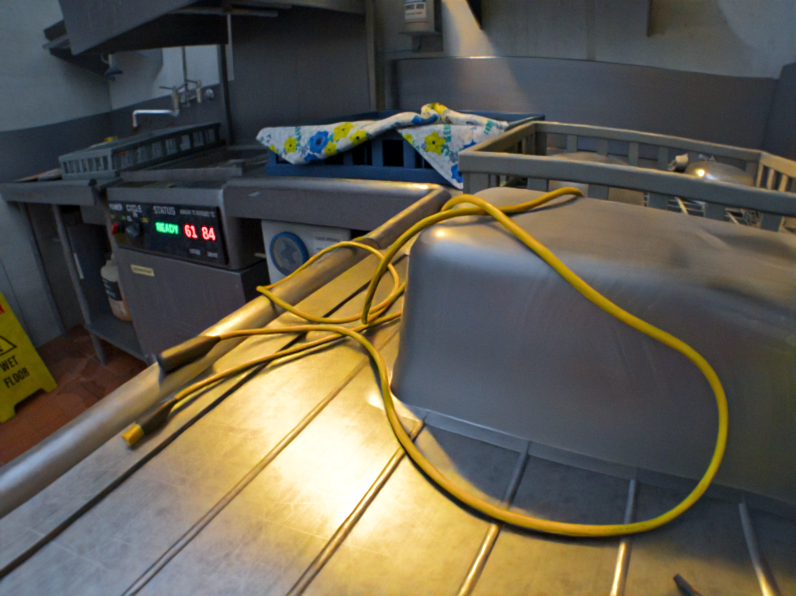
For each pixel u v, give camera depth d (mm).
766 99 862
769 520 158
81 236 1733
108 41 1052
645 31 959
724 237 217
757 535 153
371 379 287
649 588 141
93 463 206
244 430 245
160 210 1039
